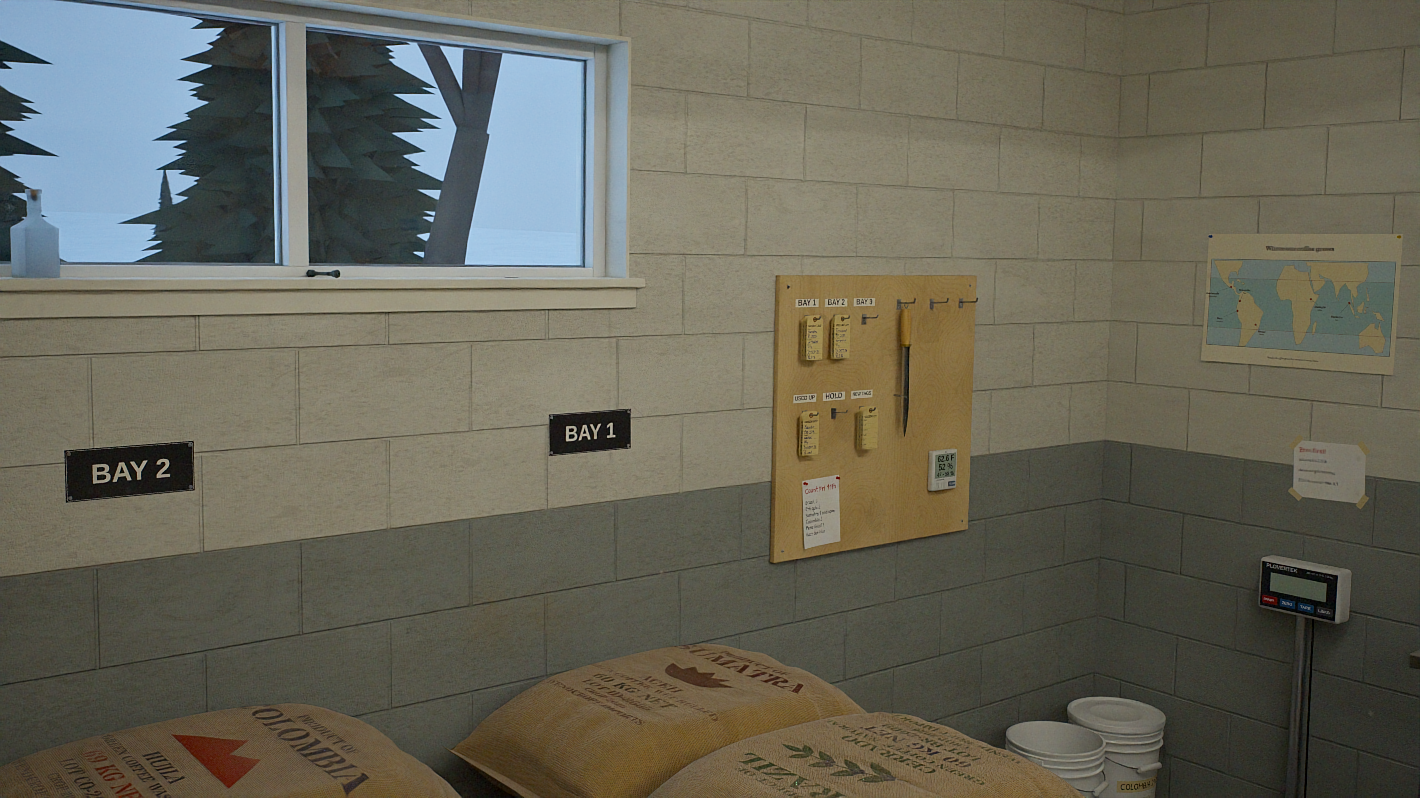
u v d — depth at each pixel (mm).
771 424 3696
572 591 3333
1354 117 3953
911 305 3973
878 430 3932
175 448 2702
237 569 2803
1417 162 3823
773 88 3597
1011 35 4178
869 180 3849
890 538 4004
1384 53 3878
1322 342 4056
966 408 4167
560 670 3331
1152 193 4477
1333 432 4047
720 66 3479
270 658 2864
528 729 2939
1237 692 4330
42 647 2580
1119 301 4594
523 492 3220
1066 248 4441
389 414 2986
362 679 3001
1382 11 3877
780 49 3600
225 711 2673
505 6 3078
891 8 3844
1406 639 3912
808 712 3001
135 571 2675
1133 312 4554
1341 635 4059
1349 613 4037
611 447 3367
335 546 2934
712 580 3612
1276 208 4150
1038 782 2592
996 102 4161
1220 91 4273
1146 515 4555
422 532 3062
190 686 2763
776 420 3682
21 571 2545
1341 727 4074
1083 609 4674
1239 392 4274
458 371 3084
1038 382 4410
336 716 2669
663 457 3473
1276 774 4242
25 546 2546
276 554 2853
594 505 3352
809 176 3704
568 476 3296
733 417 3609
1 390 2497
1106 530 4680
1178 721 4500
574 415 3290
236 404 2772
